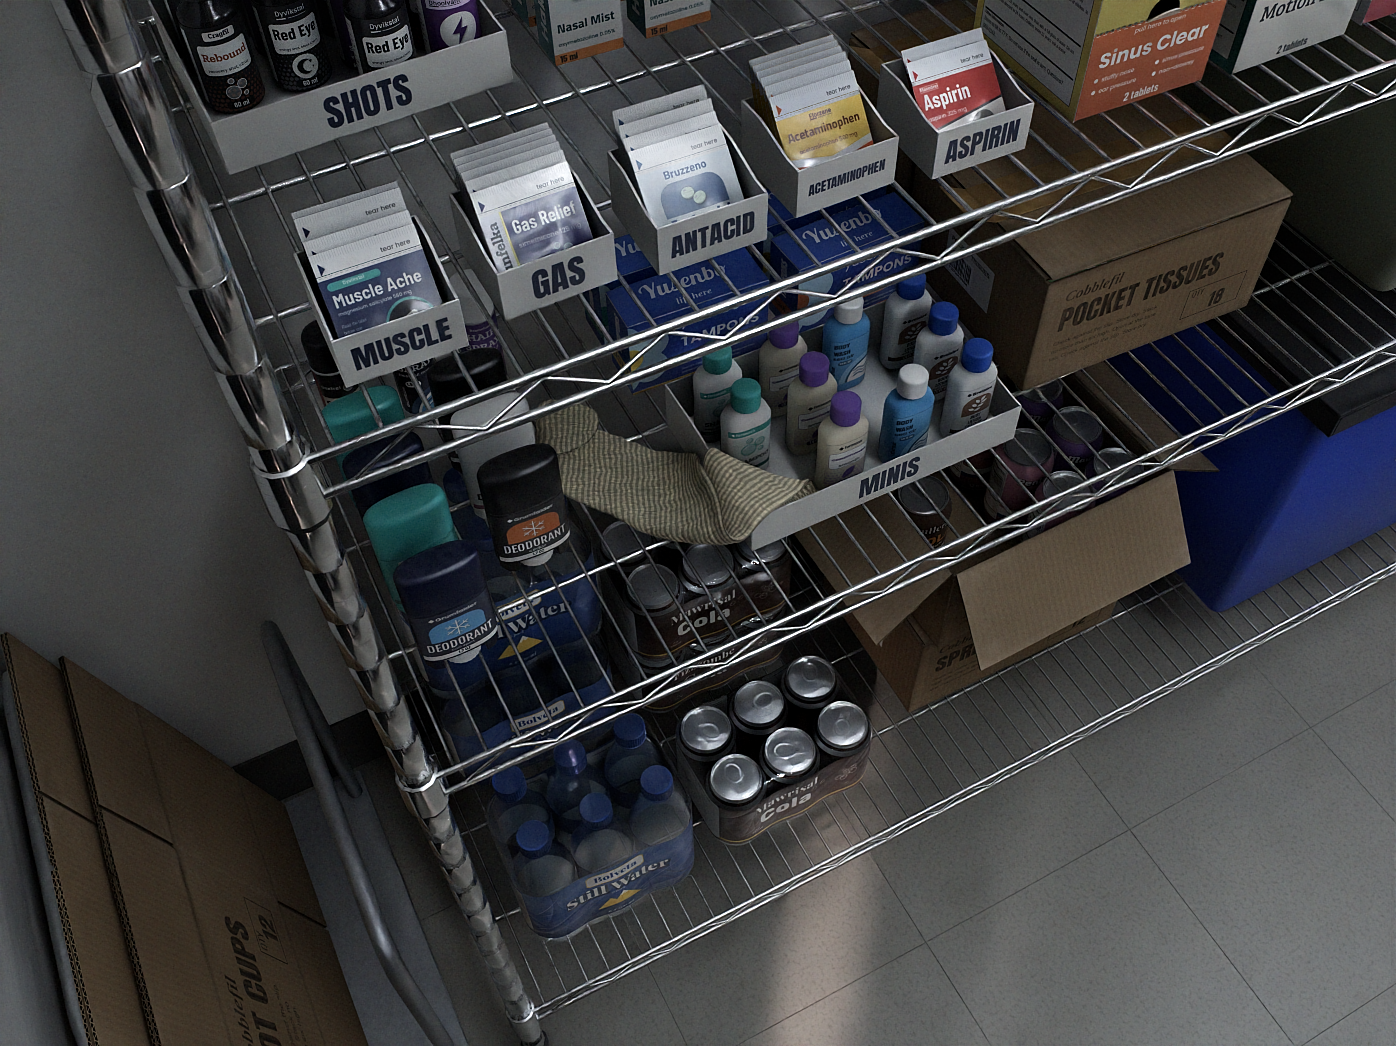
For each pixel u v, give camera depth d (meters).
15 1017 0.922
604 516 1.537
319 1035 1.316
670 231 0.667
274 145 0.749
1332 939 1.495
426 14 0.758
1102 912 1.521
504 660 1.275
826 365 0.981
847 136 0.718
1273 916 1.513
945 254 0.732
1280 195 1.053
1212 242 1.054
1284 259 1.367
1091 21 0.718
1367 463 1.439
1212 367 1.409
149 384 1.090
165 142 0.463
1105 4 0.706
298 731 1.205
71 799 1.116
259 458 0.599
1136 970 1.477
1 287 0.961
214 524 1.244
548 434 1.054
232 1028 1.142
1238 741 1.657
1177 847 1.570
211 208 0.737
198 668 1.385
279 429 0.588
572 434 1.056
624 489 1.030
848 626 1.600
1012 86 0.738
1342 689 1.702
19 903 1.031
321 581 0.678
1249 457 1.412
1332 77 1.102
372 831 1.591
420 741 0.846
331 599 0.691
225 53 0.747
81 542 1.180
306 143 0.759
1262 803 1.603
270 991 1.261
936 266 0.733
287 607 1.383
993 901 1.532
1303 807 1.599
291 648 1.436
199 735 1.470
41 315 0.995
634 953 1.500
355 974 1.481
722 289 1.061
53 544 1.165
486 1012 1.459
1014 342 1.075
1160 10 0.801
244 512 1.252
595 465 1.046
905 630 1.431
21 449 1.075
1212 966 1.478
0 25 0.828
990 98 0.742
